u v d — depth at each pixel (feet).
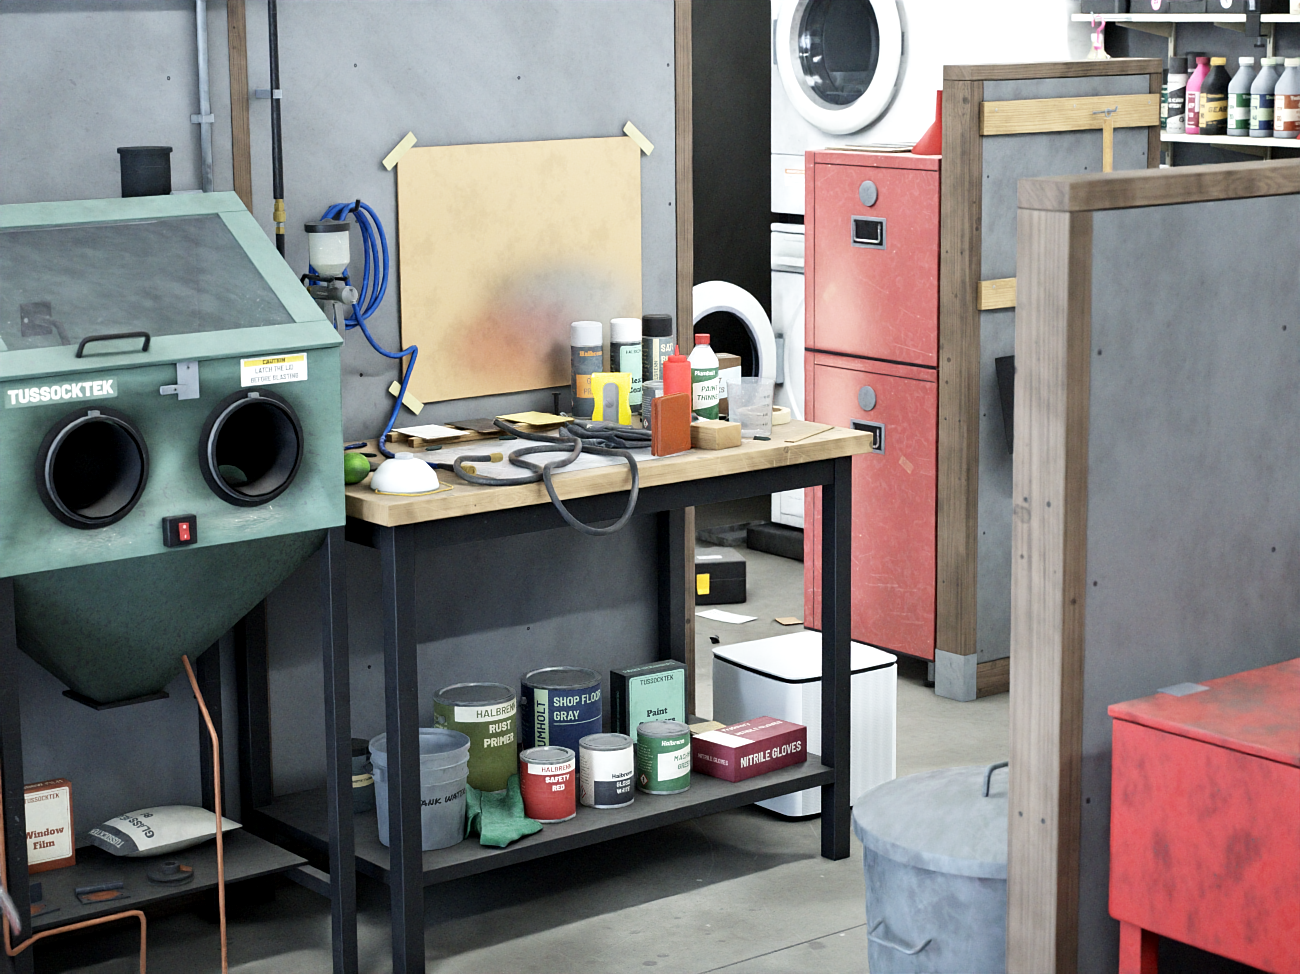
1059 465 11.082
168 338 14.771
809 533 23.546
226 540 15.065
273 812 17.284
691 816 17.378
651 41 18.783
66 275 16.029
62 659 15.022
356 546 17.825
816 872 18.021
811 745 19.039
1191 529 11.641
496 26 17.951
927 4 25.668
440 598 18.310
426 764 16.349
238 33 16.739
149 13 16.351
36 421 14.240
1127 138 22.588
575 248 18.579
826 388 23.139
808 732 19.009
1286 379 11.907
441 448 17.334
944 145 21.658
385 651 15.842
